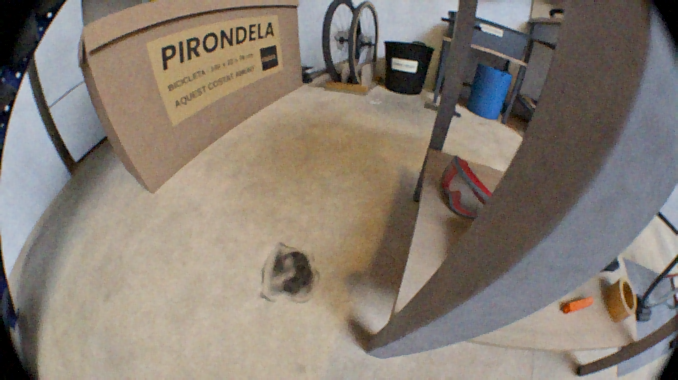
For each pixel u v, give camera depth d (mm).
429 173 473
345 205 695
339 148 934
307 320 438
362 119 1153
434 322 98
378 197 722
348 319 442
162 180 754
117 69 389
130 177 809
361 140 986
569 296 230
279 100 1395
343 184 766
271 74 1238
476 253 75
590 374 165
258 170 823
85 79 391
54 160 628
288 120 1147
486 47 1002
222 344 374
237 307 445
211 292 464
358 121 1133
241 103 1095
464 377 321
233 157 893
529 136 52
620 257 247
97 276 406
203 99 842
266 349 381
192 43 649
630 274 340
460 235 350
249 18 866
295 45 1338
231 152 923
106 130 605
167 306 412
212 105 908
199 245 564
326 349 391
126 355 271
